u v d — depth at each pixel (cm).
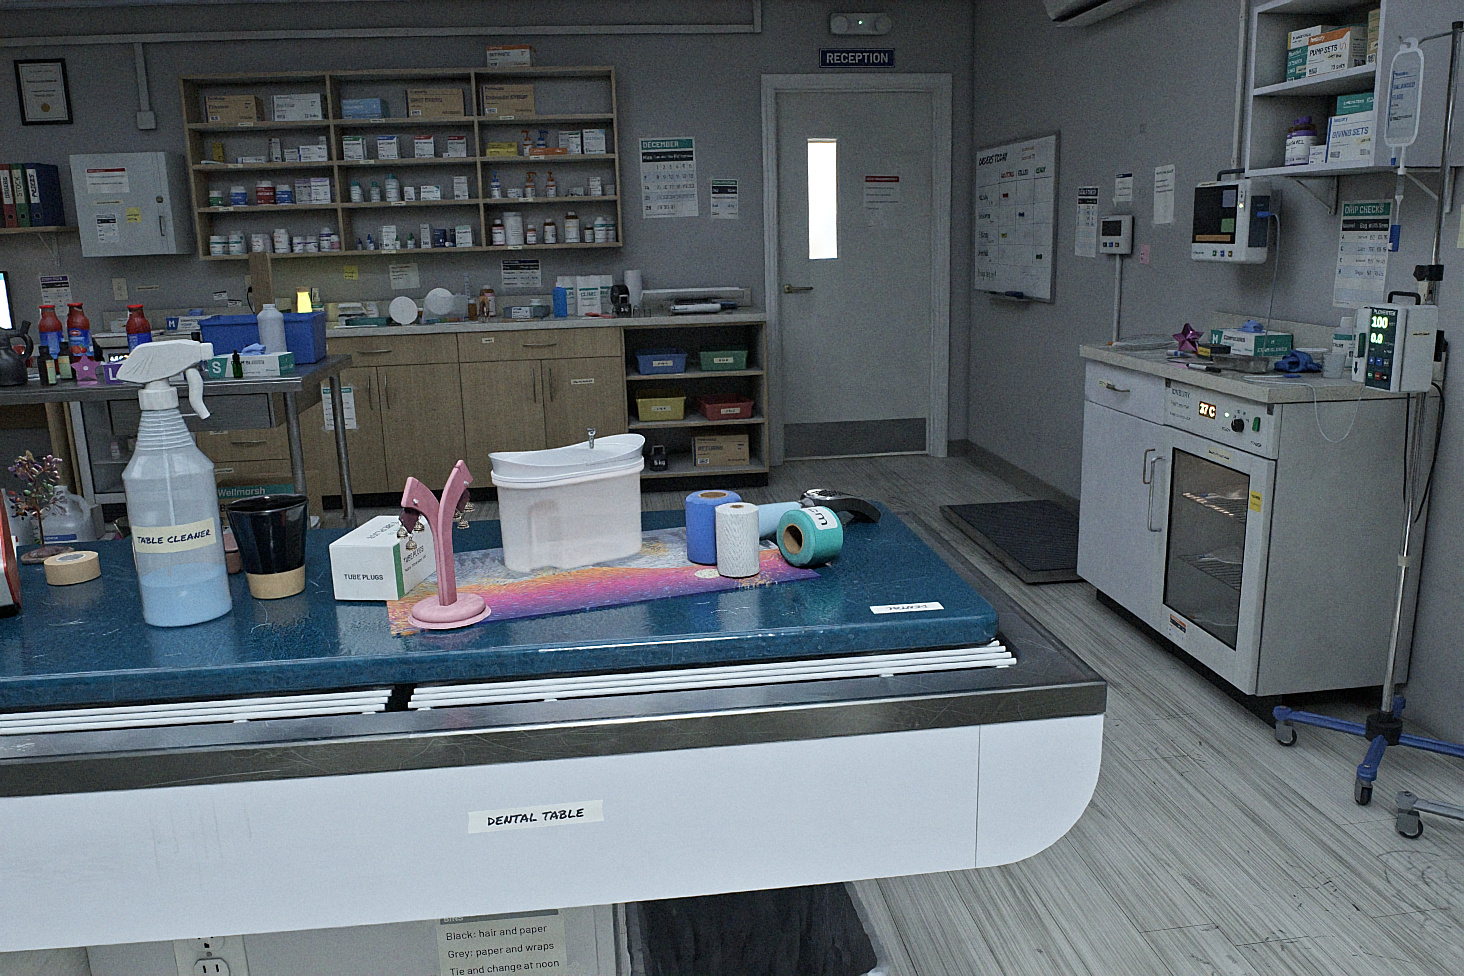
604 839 93.9
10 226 534.5
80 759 86.4
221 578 110.9
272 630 106.9
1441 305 272.0
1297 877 222.3
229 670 98.0
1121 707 305.0
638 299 593.8
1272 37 301.0
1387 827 239.3
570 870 94.1
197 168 543.8
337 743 88.7
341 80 561.2
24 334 354.5
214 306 579.6
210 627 108.1
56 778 86.5
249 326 384.4
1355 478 275.0
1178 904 215.0
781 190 611.1
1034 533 461.1
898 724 94.6
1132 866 228.6
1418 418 246.0
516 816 92.3
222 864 90.1
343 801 90.2
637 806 93.6
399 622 107.6
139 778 87.3
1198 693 312.4
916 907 217.2
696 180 596.6
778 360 623.1
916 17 592.3
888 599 111.5
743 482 582.6
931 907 217.0
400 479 551.9
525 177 584.6
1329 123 278.1
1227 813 247.9
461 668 100.5
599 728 91.3
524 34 567.8
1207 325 381.9
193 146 545.8
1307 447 271.4
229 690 98.3
